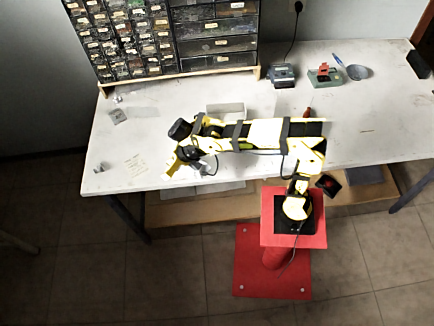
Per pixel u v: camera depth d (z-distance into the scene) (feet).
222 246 5.286
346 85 3.969
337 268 4.947
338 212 5.526
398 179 5.842
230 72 4.192
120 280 5.000
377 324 4.392
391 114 3.650
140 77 3.777
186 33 3.373
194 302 4.759
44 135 5.945
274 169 3.274
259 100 3.859
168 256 5.221
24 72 4.511
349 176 5.140
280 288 4.782
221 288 4.876
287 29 4.431
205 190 5.142
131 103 3.946
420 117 3.607
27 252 5.317
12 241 4.591
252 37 3.737
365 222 5.378
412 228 5.245
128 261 5.188
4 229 5.597
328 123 3.602
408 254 4.983
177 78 4.175
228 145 2.274
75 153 6.563
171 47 3.508
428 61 7.923
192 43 3.719
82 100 5.247
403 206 5.506
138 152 3.479
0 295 4.862
